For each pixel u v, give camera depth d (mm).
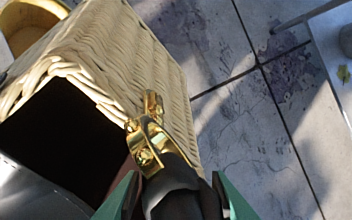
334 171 2098
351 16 1946
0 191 148
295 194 1932
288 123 1982
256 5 1996
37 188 146
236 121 1817
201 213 101
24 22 1345
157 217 105
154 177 114
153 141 153
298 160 1980
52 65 137
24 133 325
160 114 176
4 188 148
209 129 1734
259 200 1813
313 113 2086
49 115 326
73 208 138
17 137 315
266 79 1958
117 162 273
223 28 1863
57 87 315
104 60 174
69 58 141
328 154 2095
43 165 324
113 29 211
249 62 1913
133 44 230
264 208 1821
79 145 345
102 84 149
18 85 139
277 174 1893
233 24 1899
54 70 136
